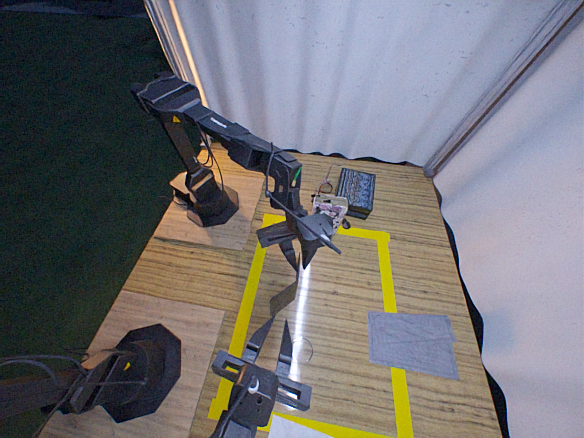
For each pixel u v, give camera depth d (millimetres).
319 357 535
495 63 568
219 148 972
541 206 470
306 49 625
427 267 666
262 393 190
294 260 382
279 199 335
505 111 578
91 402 370
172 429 452
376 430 461
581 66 428
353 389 500
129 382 397
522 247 489
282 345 309
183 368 511
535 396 430
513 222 528
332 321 581
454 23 518
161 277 645
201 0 563
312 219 289
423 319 574
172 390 488
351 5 529
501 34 521
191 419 461
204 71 725
